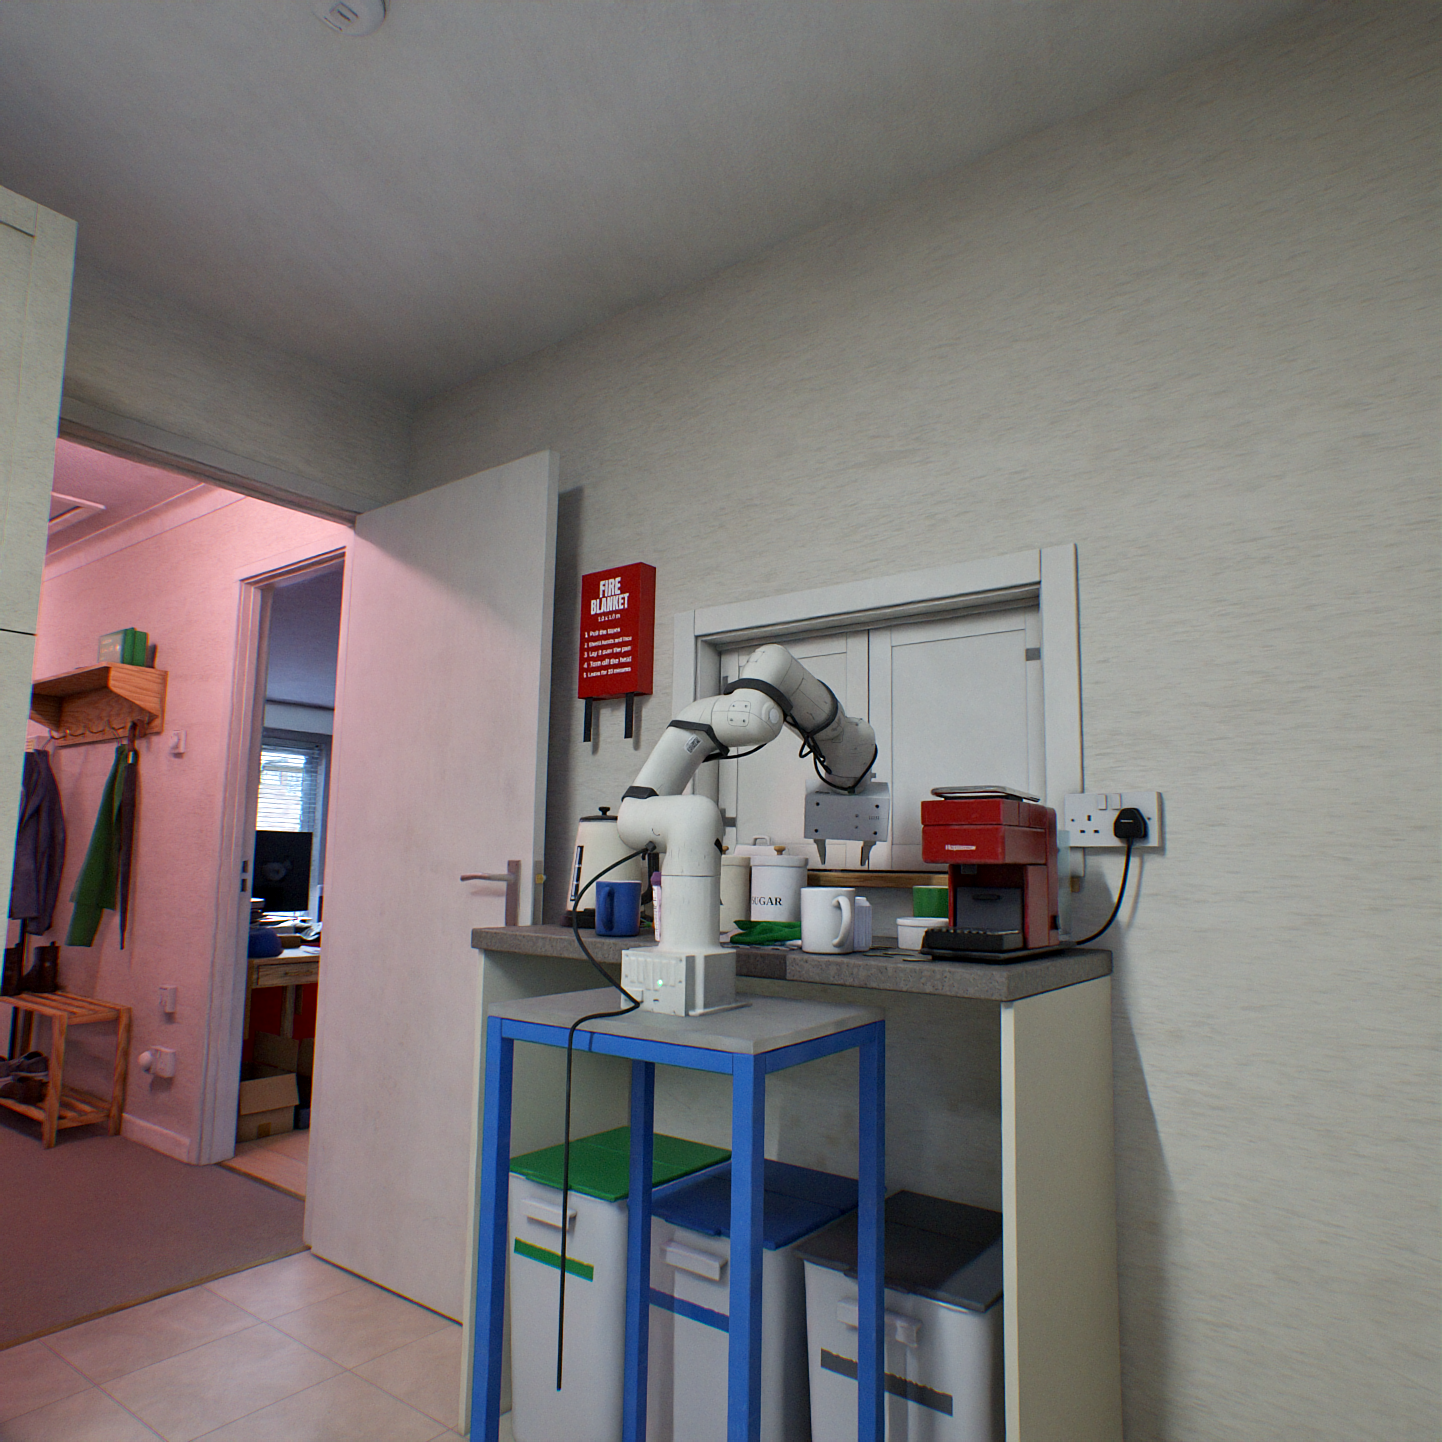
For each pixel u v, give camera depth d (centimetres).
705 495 223.6
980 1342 127.2
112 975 384.0
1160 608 161.0
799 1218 155.8
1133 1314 151.9
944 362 190.2
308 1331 215.3
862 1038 128.3
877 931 185.9
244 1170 323.8
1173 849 155.9
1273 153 157.9
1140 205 170.1
